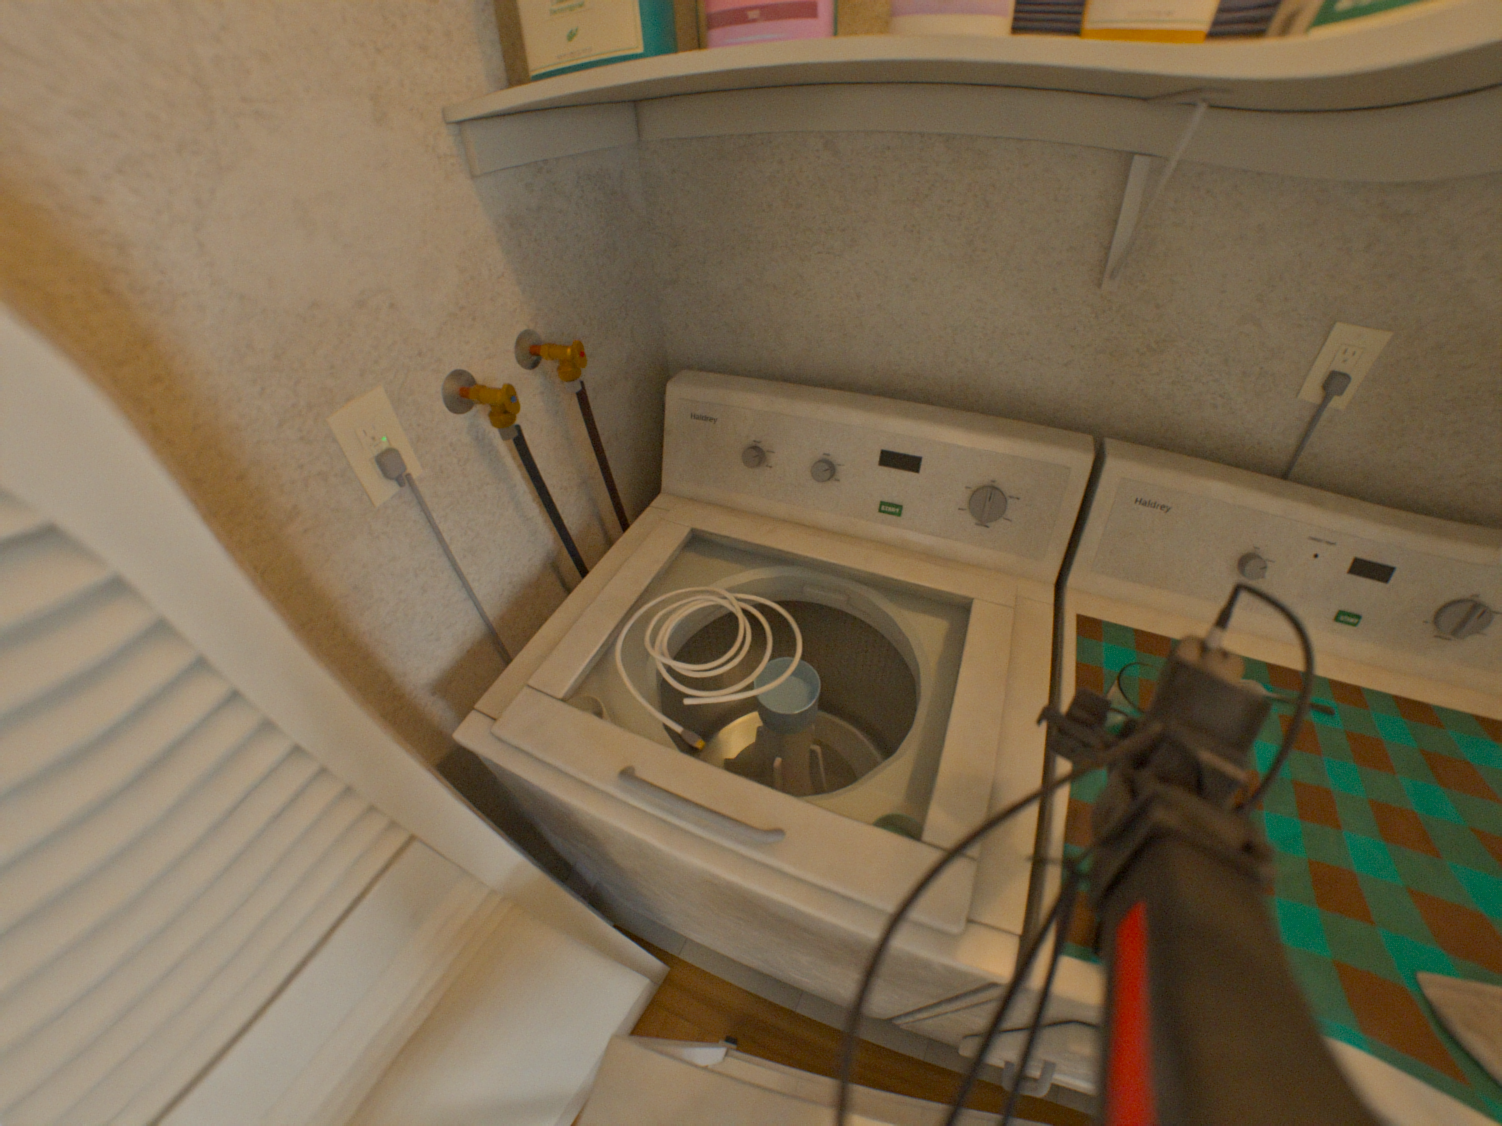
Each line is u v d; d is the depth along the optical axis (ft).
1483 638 1.800
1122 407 2.634
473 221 1.980
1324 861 1.460
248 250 1.257
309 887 1.031
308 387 1.574
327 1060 1.126
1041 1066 1.980
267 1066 0.967
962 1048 2.523
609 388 3.137
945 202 2.366
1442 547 1.772
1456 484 2.044
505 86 1.862
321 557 1.769
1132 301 2.294
